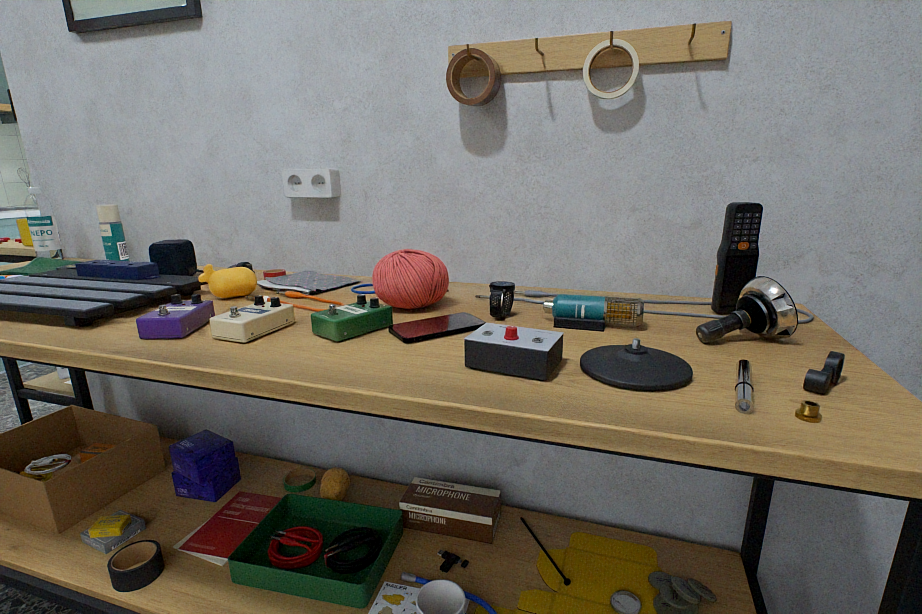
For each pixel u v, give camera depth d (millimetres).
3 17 1363
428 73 1046
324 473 1376
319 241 1241
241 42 1161
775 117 878
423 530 1151
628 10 904
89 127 1373
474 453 1267
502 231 1088
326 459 1431
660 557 1068
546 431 518
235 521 1179
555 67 954
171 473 1267
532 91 992
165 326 756
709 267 977
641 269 1018
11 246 1760
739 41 865
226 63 1188
